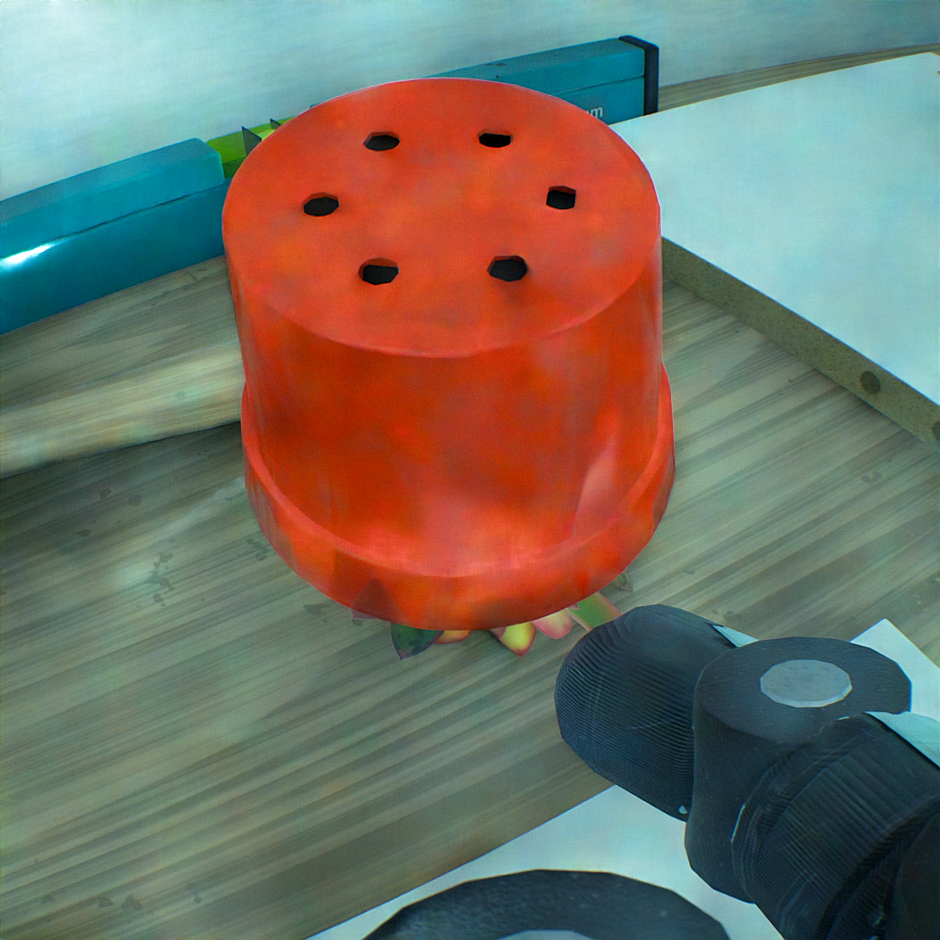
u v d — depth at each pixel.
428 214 0.155
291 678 0.269
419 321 0.145
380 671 0.268
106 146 0.448
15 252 0.381
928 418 0.296
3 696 0.274
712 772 0.103
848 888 0.078
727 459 0.308
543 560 0.189
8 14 0.386
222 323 0.390
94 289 0.408
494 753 0.246
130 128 0.447
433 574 0.191
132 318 0.400
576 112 0.163
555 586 0.197
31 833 0.243
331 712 0.260
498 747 0.247
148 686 0.272
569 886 0.061
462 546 0.185
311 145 0.169
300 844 0.234
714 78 0.534
